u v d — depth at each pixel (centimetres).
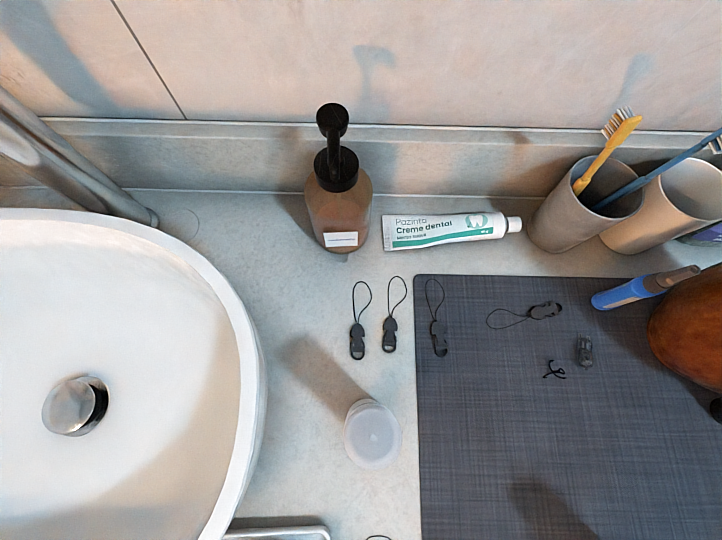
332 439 35.0
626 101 32.1
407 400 36.2
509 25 25.6
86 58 28.8
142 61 29.0
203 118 35.1
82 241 31.2
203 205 43.5
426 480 33.7
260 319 38.9
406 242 41.3
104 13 25.3
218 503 21.9
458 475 33.9
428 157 37.0
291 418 35.5
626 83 30.2
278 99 32.6
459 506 33.0
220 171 40.1
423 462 34.2
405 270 41.0
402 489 33.6
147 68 29.6
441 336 37.7
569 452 34.7
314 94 31.9
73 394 32.5
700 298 30.5
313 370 37.1
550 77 29.8
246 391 24.1
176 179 41.9
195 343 35.8
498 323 38.8
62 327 36.3
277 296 39.7
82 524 30.5
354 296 39.8
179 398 34.2
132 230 28.0
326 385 36.6
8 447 32.7
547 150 35.6
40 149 27.2
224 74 30.1
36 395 34.3
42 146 27.3
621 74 29.4
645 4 24.1
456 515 32.8
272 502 33.1
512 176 40.0
